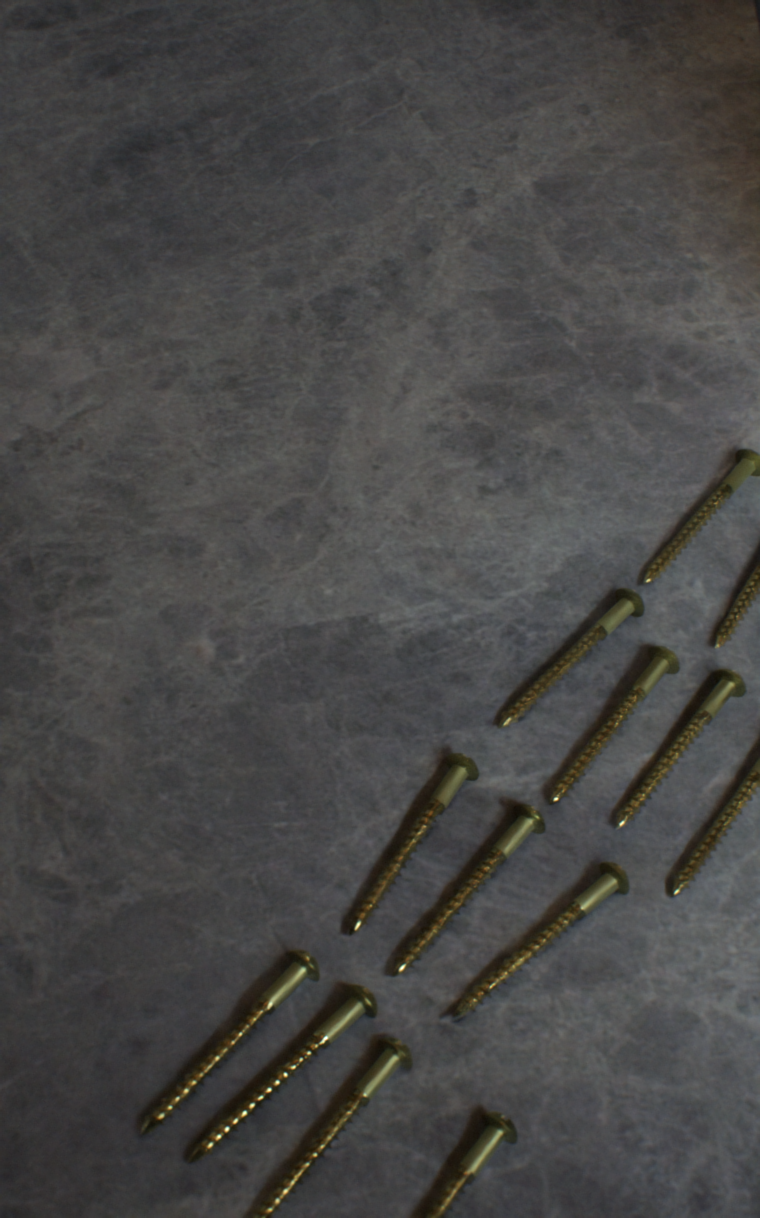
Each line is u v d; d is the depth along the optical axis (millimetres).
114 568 685
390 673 665
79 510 699
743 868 628
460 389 743
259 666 664
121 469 711
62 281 765
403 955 599
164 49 851
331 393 739
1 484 704
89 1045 581
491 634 677
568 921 605
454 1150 568
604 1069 585
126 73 840
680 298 778
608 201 809
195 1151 559
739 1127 577
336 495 710
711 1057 589
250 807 632
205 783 636
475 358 753
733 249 796
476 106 840
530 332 763
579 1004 597
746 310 776
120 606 676
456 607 683
